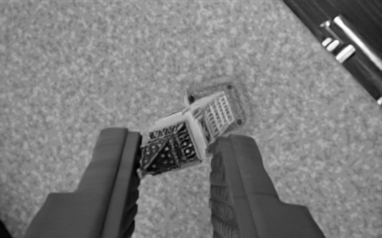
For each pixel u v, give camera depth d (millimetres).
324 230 202
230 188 105
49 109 225
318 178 201
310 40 198
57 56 223
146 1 212
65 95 223
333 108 198
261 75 203
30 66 226
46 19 223
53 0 221
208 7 206
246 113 200
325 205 201
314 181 202
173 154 125
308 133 201
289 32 199
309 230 90
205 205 212
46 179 228
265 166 206
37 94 226
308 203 203
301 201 203
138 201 219
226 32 205
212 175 137
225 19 205
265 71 203
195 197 213
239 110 199
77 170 225
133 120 217
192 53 209
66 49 221
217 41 206
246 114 200
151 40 212
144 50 213
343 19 295
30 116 228
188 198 214
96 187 99
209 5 206
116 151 118
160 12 211
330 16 908
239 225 91
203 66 208
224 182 114
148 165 114
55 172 227
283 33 200
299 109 201
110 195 98
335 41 445
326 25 445
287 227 90
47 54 224
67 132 224
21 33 226
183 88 211
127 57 215
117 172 108
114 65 217
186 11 208
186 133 136
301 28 199
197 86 205
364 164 197
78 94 222
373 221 198
